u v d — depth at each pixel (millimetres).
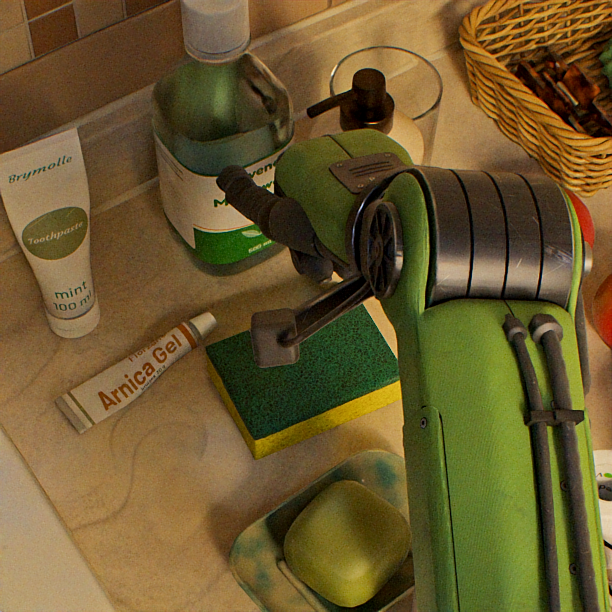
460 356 527
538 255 537
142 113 920
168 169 874
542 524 508
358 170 668
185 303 932
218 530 856
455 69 1026
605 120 955
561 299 547
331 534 800
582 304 574
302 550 800
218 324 924
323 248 669
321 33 950
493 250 533
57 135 784
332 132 824
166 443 884
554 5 990
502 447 514
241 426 873
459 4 998
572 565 509
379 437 882
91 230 963
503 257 535
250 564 834
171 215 919
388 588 829
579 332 571
